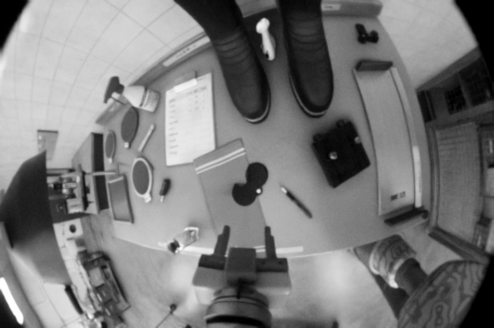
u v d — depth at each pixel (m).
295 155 0.386
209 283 0.131
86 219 3.130
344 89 0.332
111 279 2.456
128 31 0.280
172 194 0.522
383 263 0.376
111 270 2.679
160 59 0.453
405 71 0.245
